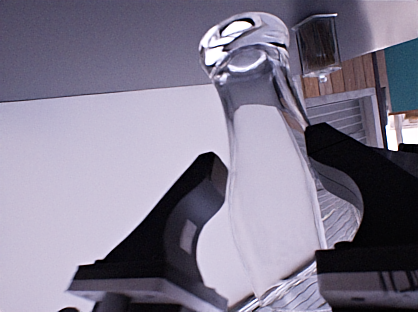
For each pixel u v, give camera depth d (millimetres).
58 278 563
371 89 1408
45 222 551
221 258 795
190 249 119
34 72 373
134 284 82
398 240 65
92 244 600
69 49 314
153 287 78
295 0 298
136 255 104
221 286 794
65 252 571
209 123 778
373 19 433
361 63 1346
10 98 496
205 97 771
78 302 583
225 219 805
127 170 645
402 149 231
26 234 533
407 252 55
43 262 549
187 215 121
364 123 1487
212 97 784
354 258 59
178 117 723
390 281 53
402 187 75
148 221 116
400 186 76
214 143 786
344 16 389
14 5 205
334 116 1324
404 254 55
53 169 560
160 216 115
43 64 348
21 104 532
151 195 678
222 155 802
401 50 2077
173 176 712
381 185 79
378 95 1439
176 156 718
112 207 625
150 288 79
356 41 579
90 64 385
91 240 599
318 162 97
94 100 606
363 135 1456
